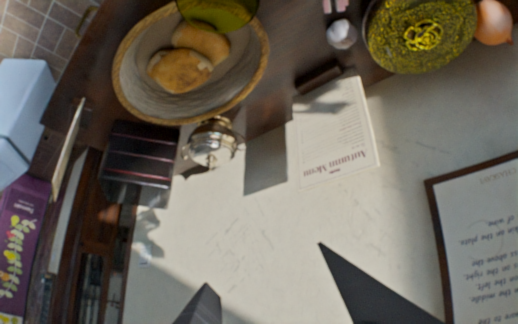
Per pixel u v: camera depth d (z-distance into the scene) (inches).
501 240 12.25
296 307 20.44
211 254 29.27
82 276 76.96
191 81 18.65
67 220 83.20
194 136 25.26
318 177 18.63
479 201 13.91
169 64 17.47
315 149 19.64
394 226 17.76
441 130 17.54
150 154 26.54
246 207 28.27
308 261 21.35
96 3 48.68
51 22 51.26
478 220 13.60
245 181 29.76
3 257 104.05
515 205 12.25
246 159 30.93
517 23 14.73
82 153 99.04
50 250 89.63
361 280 2.57
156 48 19.02
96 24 17.09
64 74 21.23
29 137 59.54
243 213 28.25
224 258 27.75
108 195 28.21
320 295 19.53
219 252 28.55
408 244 16.65
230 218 29.29
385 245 17.71
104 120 27.41
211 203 32.38
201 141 24.77
